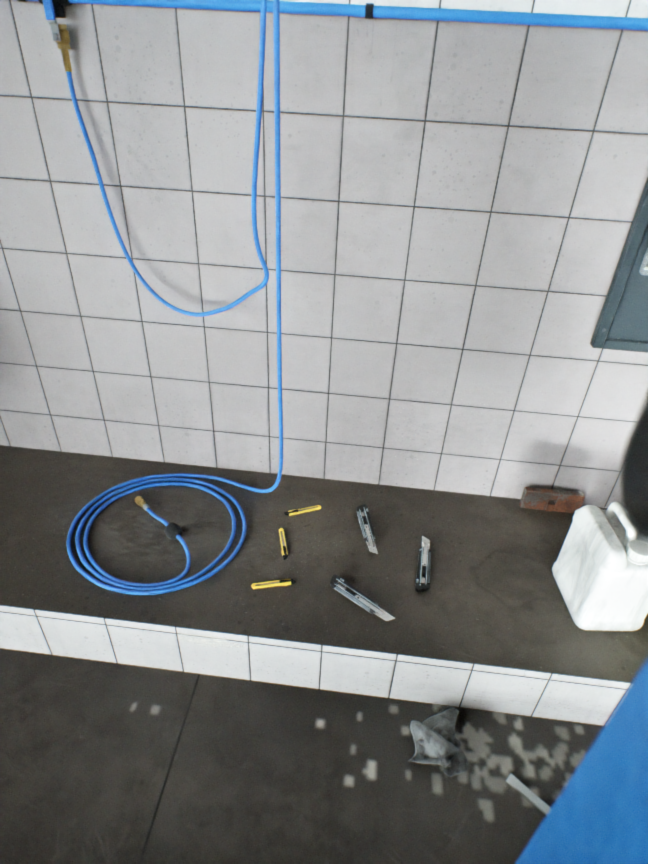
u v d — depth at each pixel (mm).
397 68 1308
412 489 2019
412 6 1240
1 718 1506
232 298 1684
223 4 1243
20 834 1294
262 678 1613
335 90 1347
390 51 1291
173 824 1323
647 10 1200
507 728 1540
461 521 1895
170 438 2020
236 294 1675
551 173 1398
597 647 1519
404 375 1768
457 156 1399
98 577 1631
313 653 1515
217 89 1373
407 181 1445
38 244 1654
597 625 1540
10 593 1583
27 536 1760
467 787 1415
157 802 1359
